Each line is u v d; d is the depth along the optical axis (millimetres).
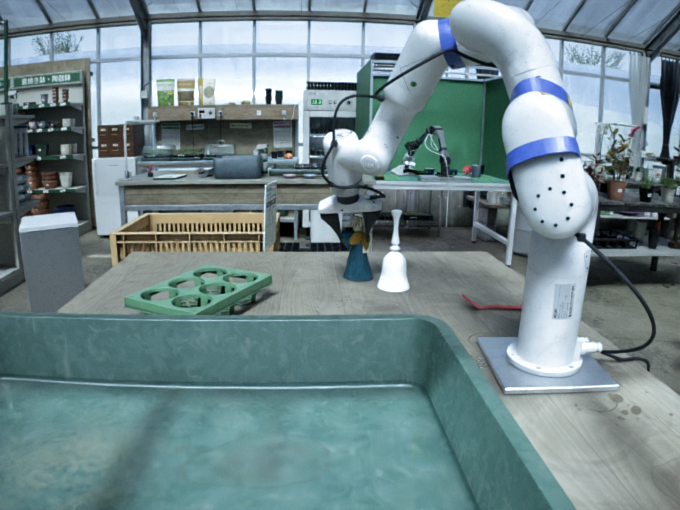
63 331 641
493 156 4472
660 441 547
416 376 683
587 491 473
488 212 4934
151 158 4633
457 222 5758
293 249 3537
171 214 1788
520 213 4381
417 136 4685
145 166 4617
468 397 510
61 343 643
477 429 474
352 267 1201
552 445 560
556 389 679
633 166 5219
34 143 4952
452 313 998
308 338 671
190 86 4919
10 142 3181
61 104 4584
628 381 705
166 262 1326
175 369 662
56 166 5043
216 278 1027
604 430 583
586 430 586
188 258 1372
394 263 1120
